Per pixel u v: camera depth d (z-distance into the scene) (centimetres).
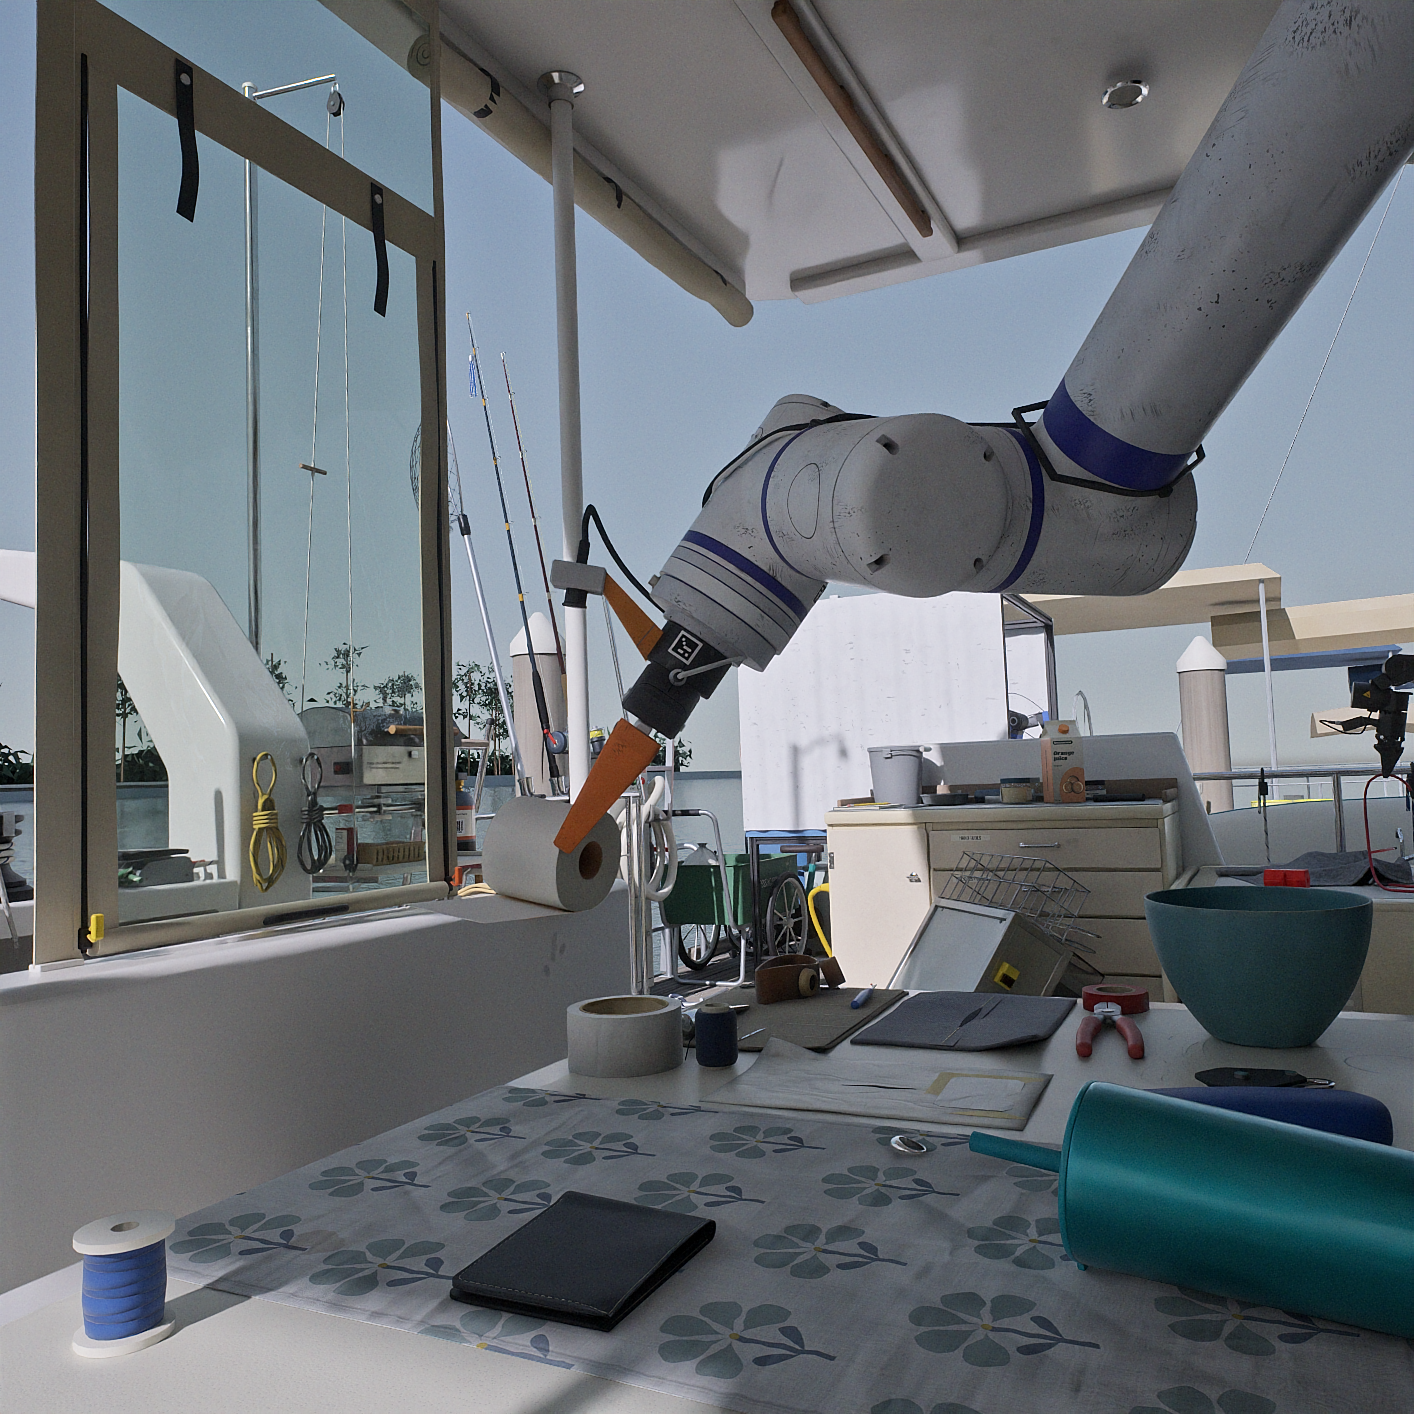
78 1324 53.1
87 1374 48.4
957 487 61.2
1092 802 325.1
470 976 156.8
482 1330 50.9
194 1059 116.8
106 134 124.2
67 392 118.4
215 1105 118.8
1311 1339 47.4
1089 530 66.3
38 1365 49.4
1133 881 299.2
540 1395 45.4
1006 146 231.6
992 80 209.2
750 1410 43.6
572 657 196.9
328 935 135.3
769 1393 44.8
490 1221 63.7
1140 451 62.4
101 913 118.2
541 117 209.6
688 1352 48.2
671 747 606.7
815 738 468.0
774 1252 58.1
